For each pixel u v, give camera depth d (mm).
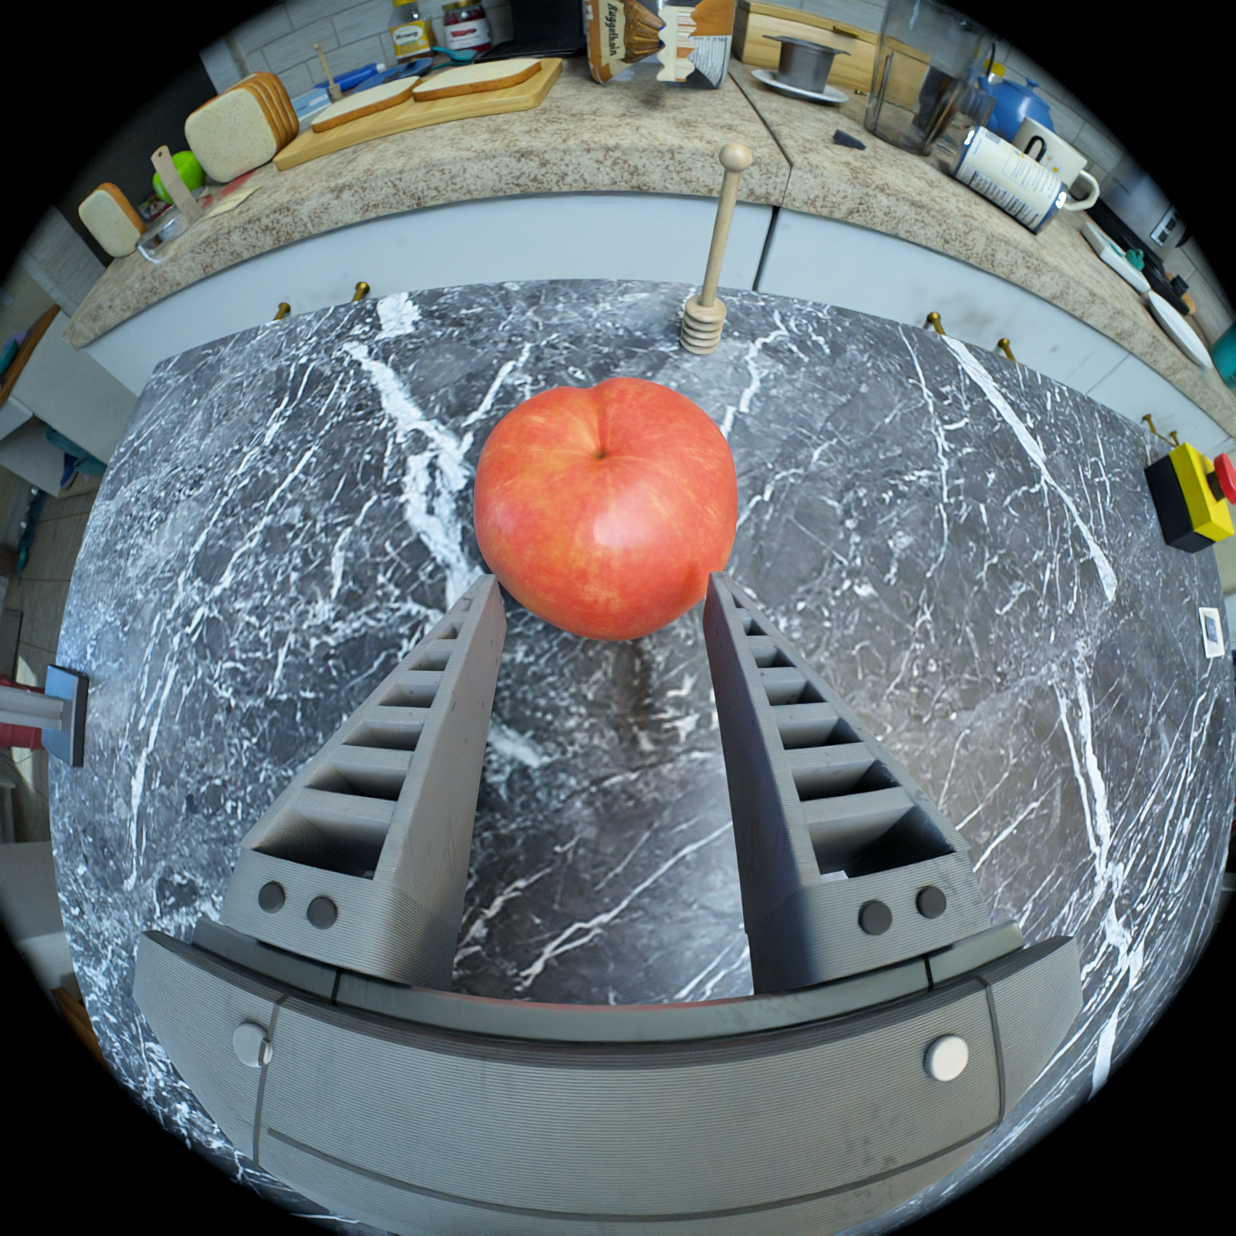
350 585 185
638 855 157
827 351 216
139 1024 110
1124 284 222
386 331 224
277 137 234
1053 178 156
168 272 233
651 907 151
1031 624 176
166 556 191
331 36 275
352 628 180
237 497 199
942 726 166
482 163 221
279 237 245
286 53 272
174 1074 102
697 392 207
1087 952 124
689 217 273
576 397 123
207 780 161
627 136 216
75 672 171
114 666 175
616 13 172
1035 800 154
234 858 152
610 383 125
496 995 141
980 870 147
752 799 69
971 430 205
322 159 240
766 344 216
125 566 191
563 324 220
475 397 208
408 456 200
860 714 168
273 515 195
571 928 149
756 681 77
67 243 427
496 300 227
